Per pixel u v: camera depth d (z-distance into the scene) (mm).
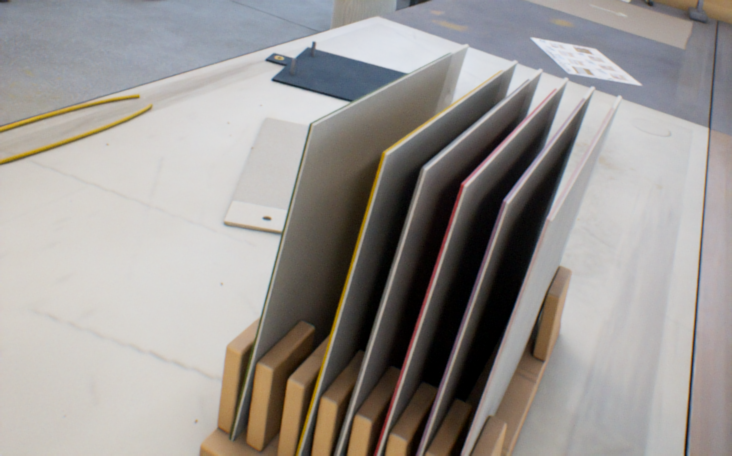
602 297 711
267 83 1044
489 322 472
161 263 604
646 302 722
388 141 510
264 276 619
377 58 1279
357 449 410
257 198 729
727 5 2702
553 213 352
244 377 442
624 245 826
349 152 448
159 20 4314
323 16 5257
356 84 1115
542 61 1526
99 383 473
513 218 391
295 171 802
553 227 370
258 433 435
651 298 731
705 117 1409
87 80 3279
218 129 866
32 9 3988
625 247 822
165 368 498
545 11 2069
